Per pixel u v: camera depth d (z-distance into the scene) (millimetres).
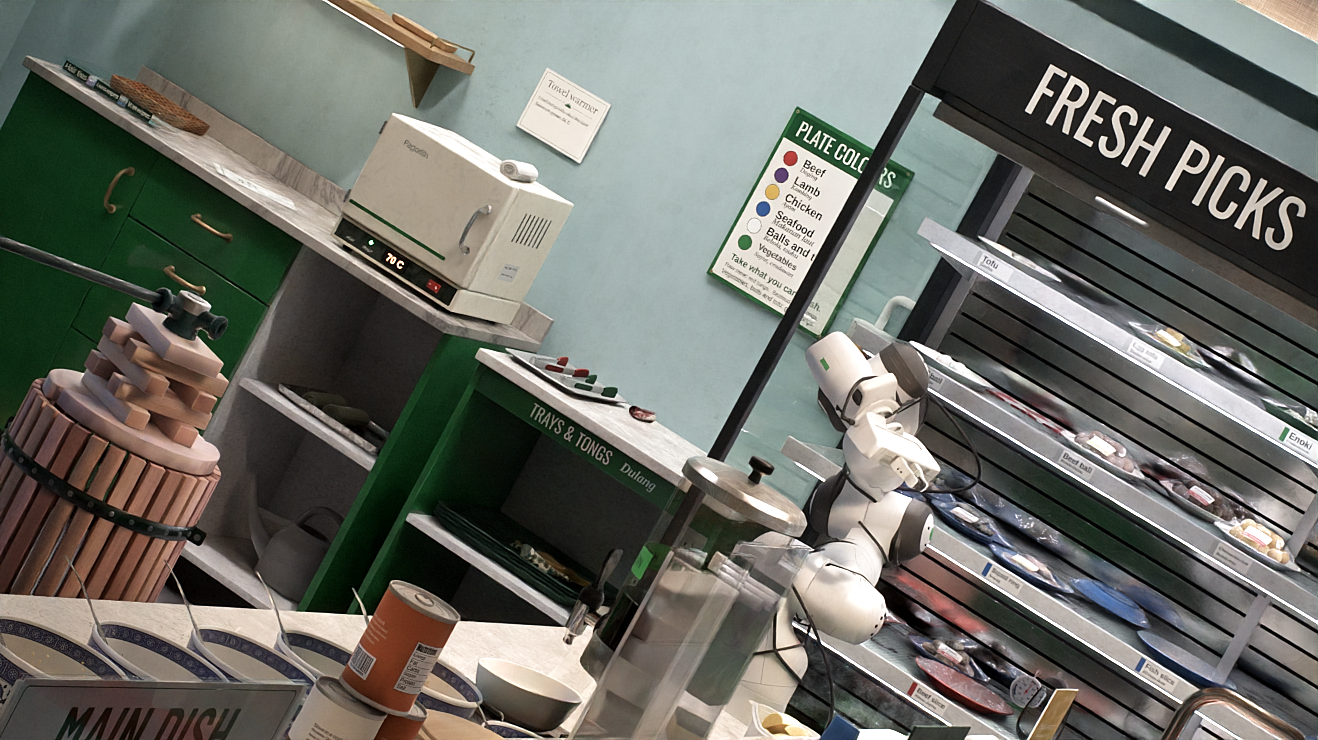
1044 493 7229
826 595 5718
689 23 7771
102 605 4248
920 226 6951
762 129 7671
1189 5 7226
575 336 7815
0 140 7997
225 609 4519
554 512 7761
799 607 5740
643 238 7768
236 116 8247
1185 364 6787
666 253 7740
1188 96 7270
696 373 7681
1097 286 7225
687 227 7725
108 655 3724
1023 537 7171
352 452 7566
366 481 7531
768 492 4421
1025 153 6605
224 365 7686
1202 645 7058
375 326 8011
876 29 7581
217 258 7720
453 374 7570
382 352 7997
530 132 7903
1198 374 6682
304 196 8111
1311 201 6327
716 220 7697
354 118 8110
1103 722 7062
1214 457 7019
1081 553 7116
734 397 7637
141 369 5725
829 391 5635
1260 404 6902
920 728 4358
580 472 7744
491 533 7543
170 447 5728
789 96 7652
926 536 6017
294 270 7658
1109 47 7353
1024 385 7202
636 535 7671
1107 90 6510
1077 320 6794
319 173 8136
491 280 7583
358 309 7969
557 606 7345
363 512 7552
